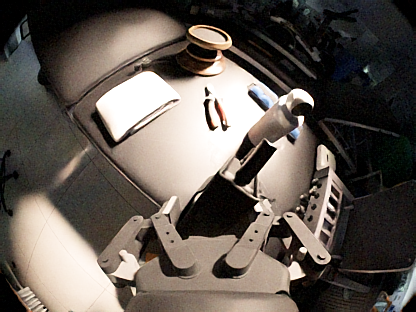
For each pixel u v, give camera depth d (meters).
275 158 0.495
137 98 0.350
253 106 0.540
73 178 0.646
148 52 0.481
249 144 0.475
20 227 0.292
